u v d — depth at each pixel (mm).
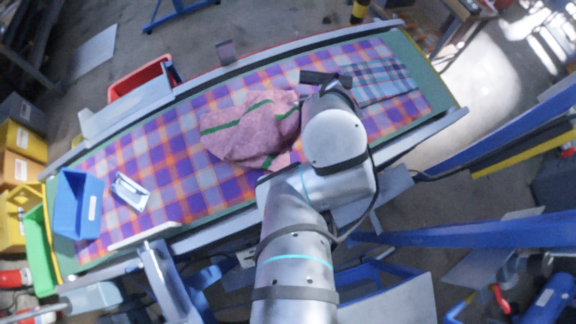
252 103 660
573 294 743
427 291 608
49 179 624
